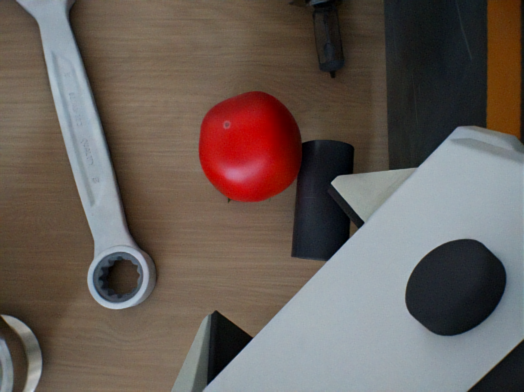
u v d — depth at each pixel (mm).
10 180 300
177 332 278
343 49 309
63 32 306
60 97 297
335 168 245
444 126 193
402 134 257
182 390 86
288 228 288
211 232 289
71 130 293
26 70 315
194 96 306
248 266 284
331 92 303
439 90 199
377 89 303
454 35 183
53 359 278
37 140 305
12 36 320
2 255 291
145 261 270
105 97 309
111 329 280
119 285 285
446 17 191
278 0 317
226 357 96
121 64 313
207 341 100
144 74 311
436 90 203
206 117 246
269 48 311
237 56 311
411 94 241
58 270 288
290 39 312
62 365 277
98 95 309
